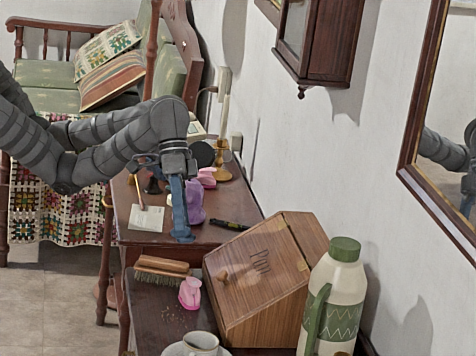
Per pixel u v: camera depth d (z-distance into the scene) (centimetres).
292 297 175.4
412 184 158.8
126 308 250.9
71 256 385.7
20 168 351.5
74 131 241.4
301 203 232.3
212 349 165.9
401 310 167.5
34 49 496.8
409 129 161.4
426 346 156.3
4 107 201.7
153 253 246.6
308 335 160.1
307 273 177.2
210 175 278.3
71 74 464.8
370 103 187.8
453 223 143.5
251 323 176.1
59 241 365.4
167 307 189.2
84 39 499.4
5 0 483.7
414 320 161.7
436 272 153.9
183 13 401.0
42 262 377.8
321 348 166.0
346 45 196.5
